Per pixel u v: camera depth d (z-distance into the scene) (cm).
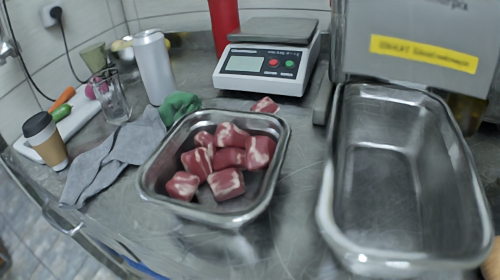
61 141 36.6
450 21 15.5
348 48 20.5
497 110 33.5
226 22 60.1
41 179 36.2
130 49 67.2
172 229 28.6
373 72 20.8
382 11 17.5
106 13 74.4
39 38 52.3
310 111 45.2
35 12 47.9
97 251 86.8
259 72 48.3
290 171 34.6
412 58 18.6
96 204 31.7
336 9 37.0
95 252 85.6
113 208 31.2
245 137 34.1
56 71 61.6
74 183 32.2
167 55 46.2
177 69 65.7
